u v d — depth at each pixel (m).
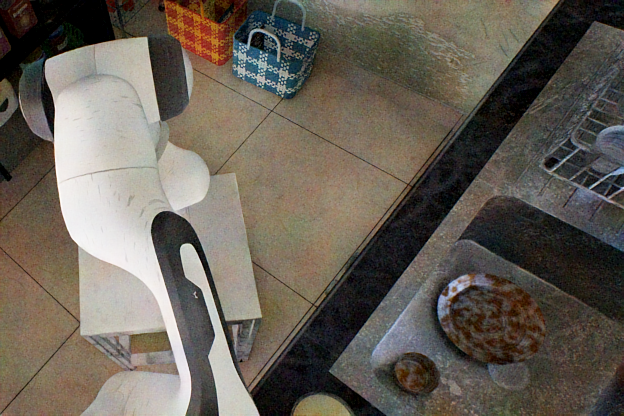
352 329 0.870
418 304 1.026
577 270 0.921
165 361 1.599
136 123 0.480
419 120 1.906
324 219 1.823
